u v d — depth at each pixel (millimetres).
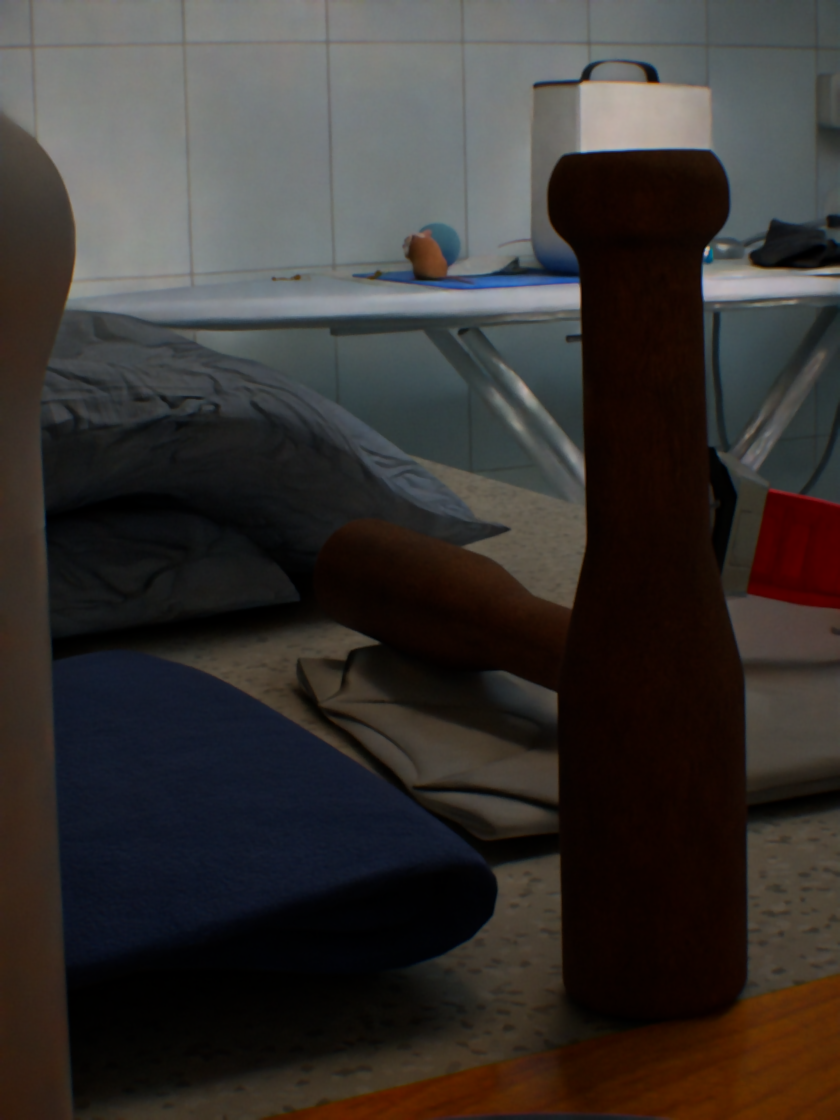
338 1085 297
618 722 306
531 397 2338
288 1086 297
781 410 2544
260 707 393
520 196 2720
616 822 309
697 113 2311
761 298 2284
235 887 312
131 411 549
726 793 311
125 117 2454
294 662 545
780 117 2886
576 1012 321
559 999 326
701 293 305
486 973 338
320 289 2200
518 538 706
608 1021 317
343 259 2621
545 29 2690
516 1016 320
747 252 2733
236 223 2546
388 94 2606
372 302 2108
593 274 303
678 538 306
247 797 339
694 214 295
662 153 294
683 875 309
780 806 418
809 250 2386
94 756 361
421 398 2710
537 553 680
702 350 306
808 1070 295
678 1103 286
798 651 514
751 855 390
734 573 507
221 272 2549
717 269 2380
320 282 2311
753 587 507
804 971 334
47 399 547
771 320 2944
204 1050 310
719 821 310
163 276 2516
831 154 2939
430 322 2132
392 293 2117
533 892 374
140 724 377
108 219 2470
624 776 307
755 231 2902
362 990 332
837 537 501
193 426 556
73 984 301
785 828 405
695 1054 302
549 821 395
